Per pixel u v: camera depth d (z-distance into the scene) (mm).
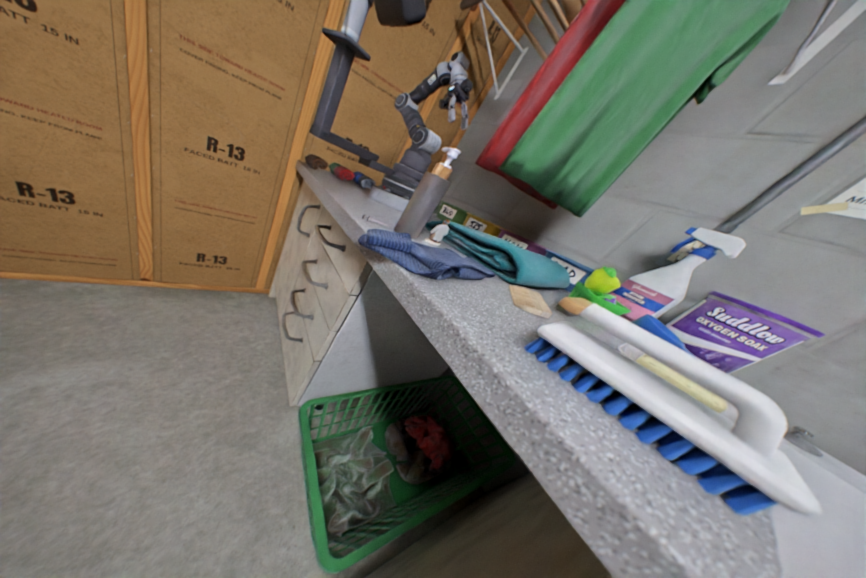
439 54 945
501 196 980
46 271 930
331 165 1013
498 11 922
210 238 1078
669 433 179
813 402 423
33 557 452
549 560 205
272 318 1236
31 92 652
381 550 638
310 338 675
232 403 814
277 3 710
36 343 753
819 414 417
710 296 434
